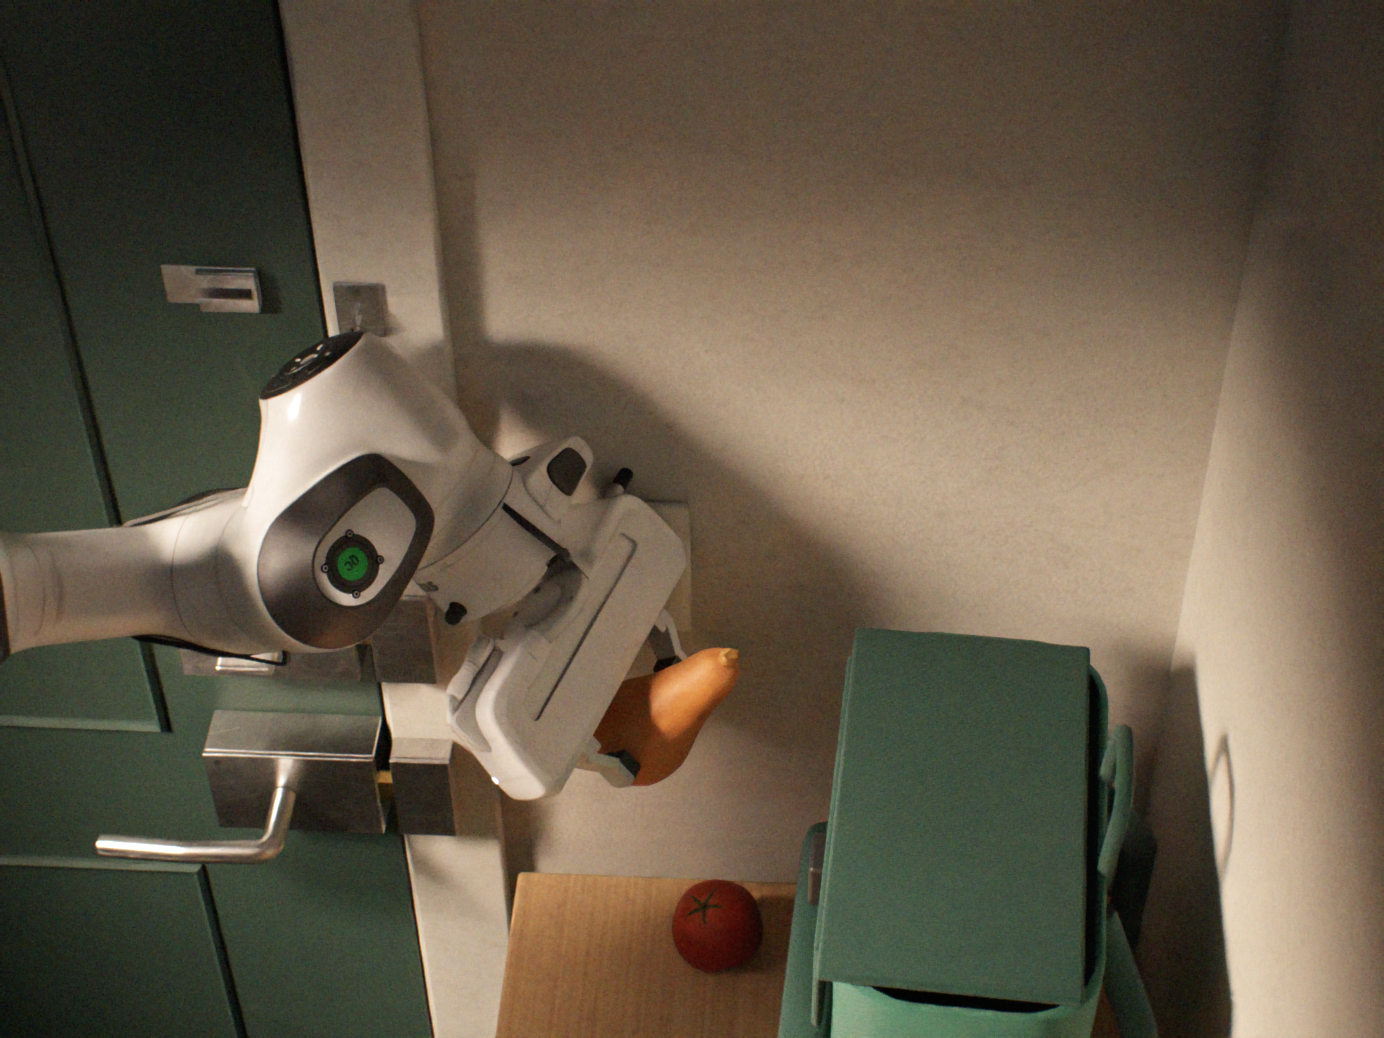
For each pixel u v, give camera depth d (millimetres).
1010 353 1432
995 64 1294
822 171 1349
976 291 1401
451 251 1403
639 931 1729
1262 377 1309
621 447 1502
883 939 1308
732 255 1393
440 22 1296
